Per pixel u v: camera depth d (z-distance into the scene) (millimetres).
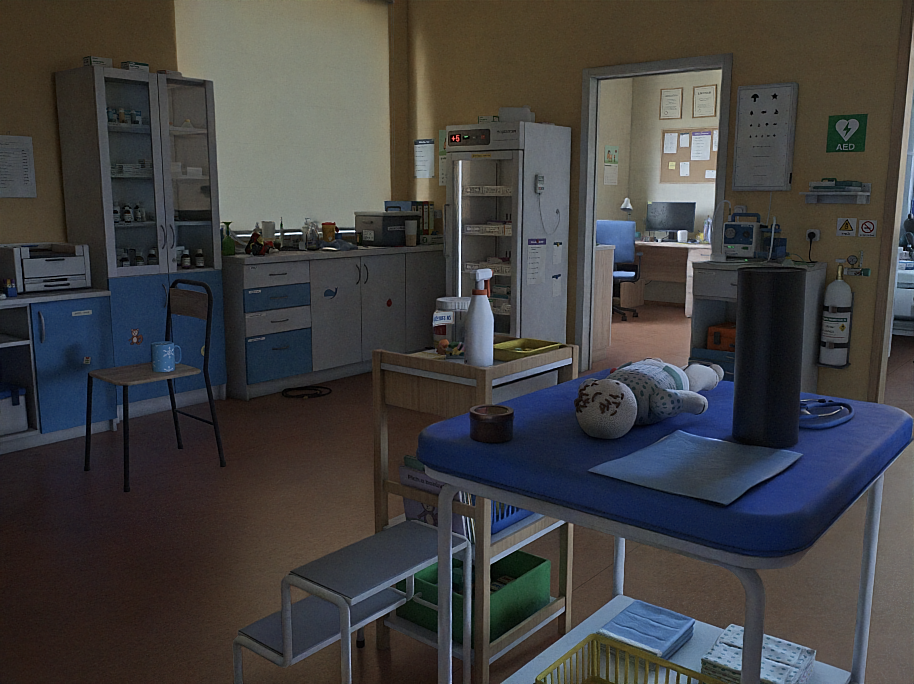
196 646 2269
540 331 5561
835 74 4550
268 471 3707
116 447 4048
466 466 1408
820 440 1459
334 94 5925
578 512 1289
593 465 1317
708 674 1724
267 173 5548
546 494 1309
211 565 2765
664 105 9061
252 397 5045
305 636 1924
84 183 4346
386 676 2132
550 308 5625
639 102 9248
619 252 8546
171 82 4645
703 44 4990
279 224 5671
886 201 4462
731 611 2475
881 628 2381
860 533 3054
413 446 4086
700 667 1794
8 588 2597
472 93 6123
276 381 5175
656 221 9031
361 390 5253
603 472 1270
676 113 8986
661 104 9081
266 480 3590
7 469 3718
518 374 2010
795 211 4779
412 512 2153
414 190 6608
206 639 2305
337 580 1747
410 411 4748
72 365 4097
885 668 2179
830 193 4394
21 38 4279
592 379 1598
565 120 5657
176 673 2141
